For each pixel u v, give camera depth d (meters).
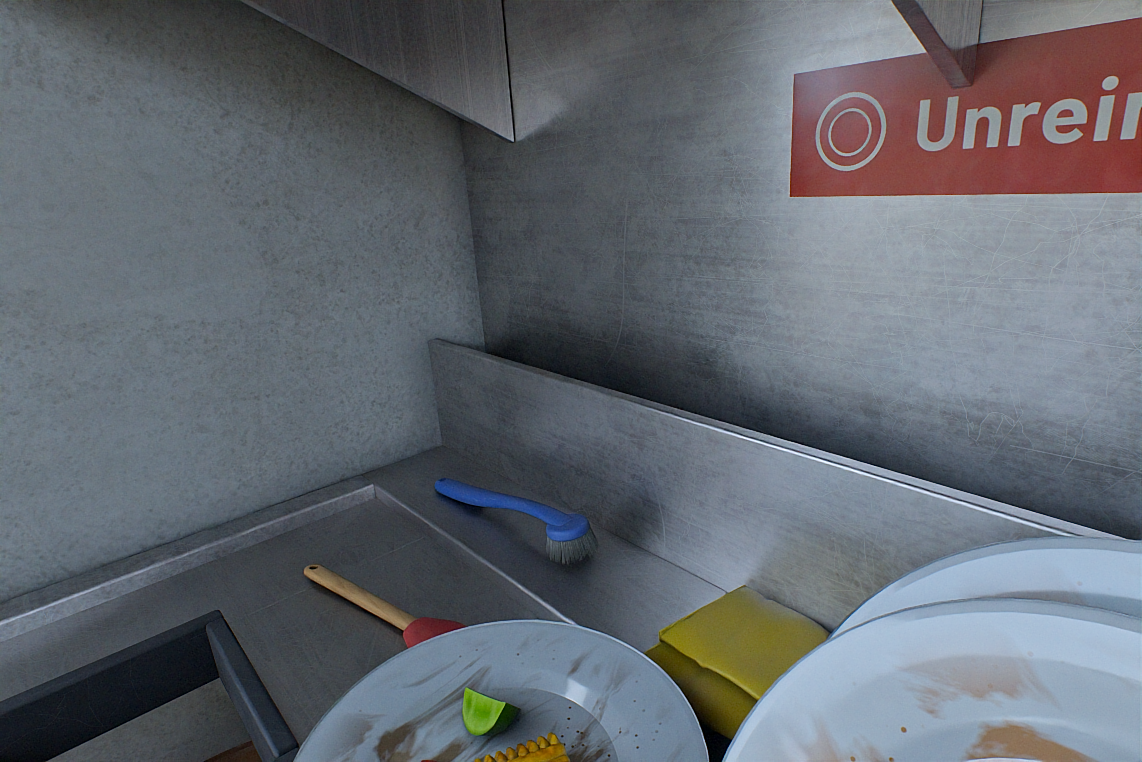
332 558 0.707
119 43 0.621
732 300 0.605
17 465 0.635
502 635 0.504
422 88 0.698
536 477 0.760
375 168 0.801
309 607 0.629
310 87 0.736
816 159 0.509
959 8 0.388
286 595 0.650
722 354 0.630
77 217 0.627
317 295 0.786
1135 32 0.357
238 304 0.732
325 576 0.655
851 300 0.519
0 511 0.634
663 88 0.603
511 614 0.597
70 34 0.598
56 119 0.603
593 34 0.650
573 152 0.713
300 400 0.798
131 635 0.608
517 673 0.477
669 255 0.648
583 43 0.663
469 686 0.471
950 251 0.456
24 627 0.622
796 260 0.546
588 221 0.723
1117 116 0.371
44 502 0.655
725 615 0.520
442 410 0.898
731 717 0.440
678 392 0.687
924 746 0.249
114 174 0.639
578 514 0.647
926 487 0.418
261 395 0.768
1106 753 0.216
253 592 0.658
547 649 0.490
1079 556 0.268
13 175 0.592
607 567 0.621
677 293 0.653
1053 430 0.437
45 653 0.593
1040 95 0.395
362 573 0.676
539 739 0.382
